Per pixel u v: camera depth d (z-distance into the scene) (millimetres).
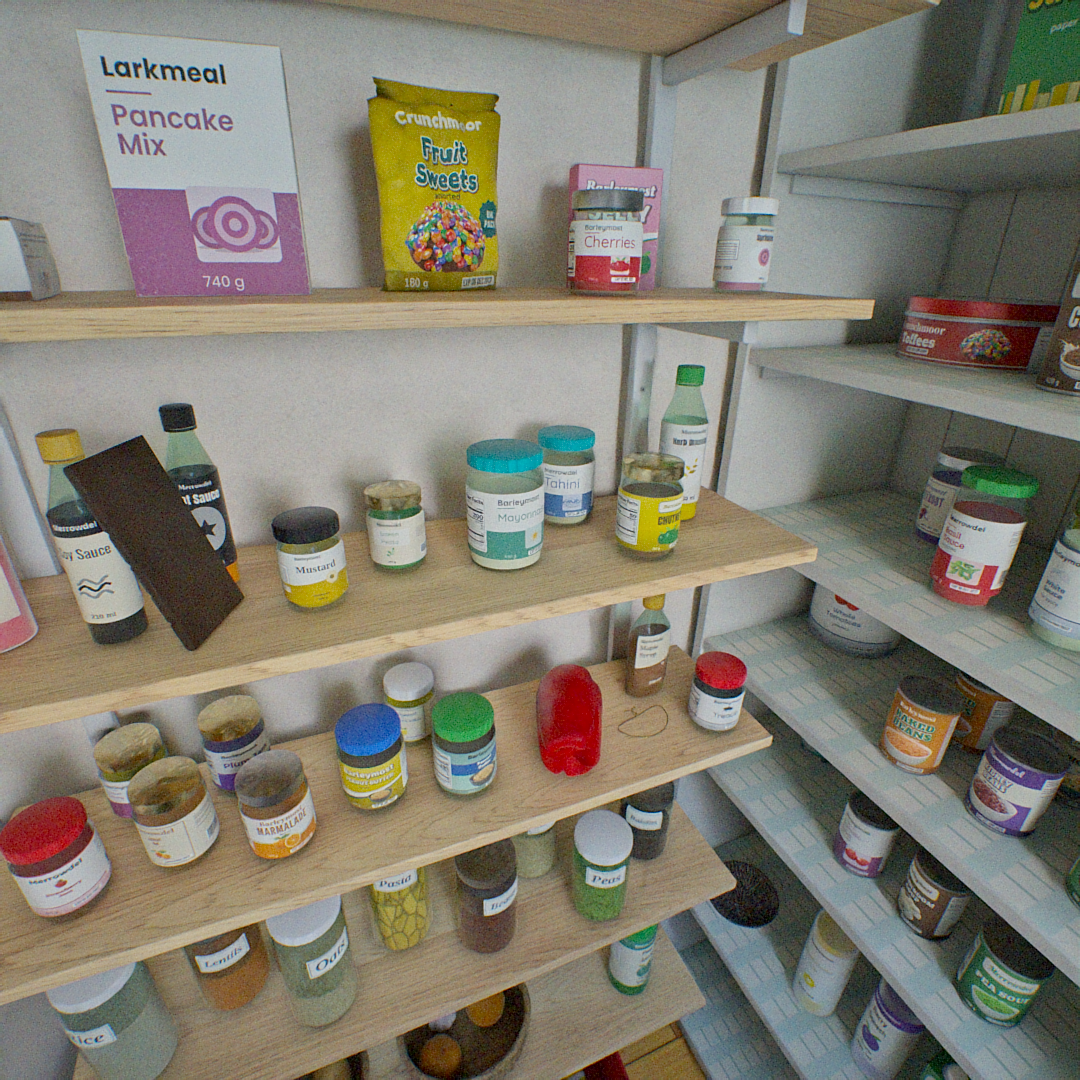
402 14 585
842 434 999
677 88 677
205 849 651
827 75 734
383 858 665
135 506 490
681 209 780
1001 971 694
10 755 724
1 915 592
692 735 849
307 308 409
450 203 544
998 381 647
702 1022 1381
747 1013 1399
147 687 471
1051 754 676
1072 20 572
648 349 798
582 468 729
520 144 675
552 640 992
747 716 886
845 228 836
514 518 619
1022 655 626
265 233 467
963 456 821
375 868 654
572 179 627
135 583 516
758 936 1196
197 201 445
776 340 868
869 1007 963
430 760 798
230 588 572
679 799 1244
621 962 1110
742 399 887
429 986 834
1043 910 616
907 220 873
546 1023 1102
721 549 711
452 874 991
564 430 749
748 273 605
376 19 579
